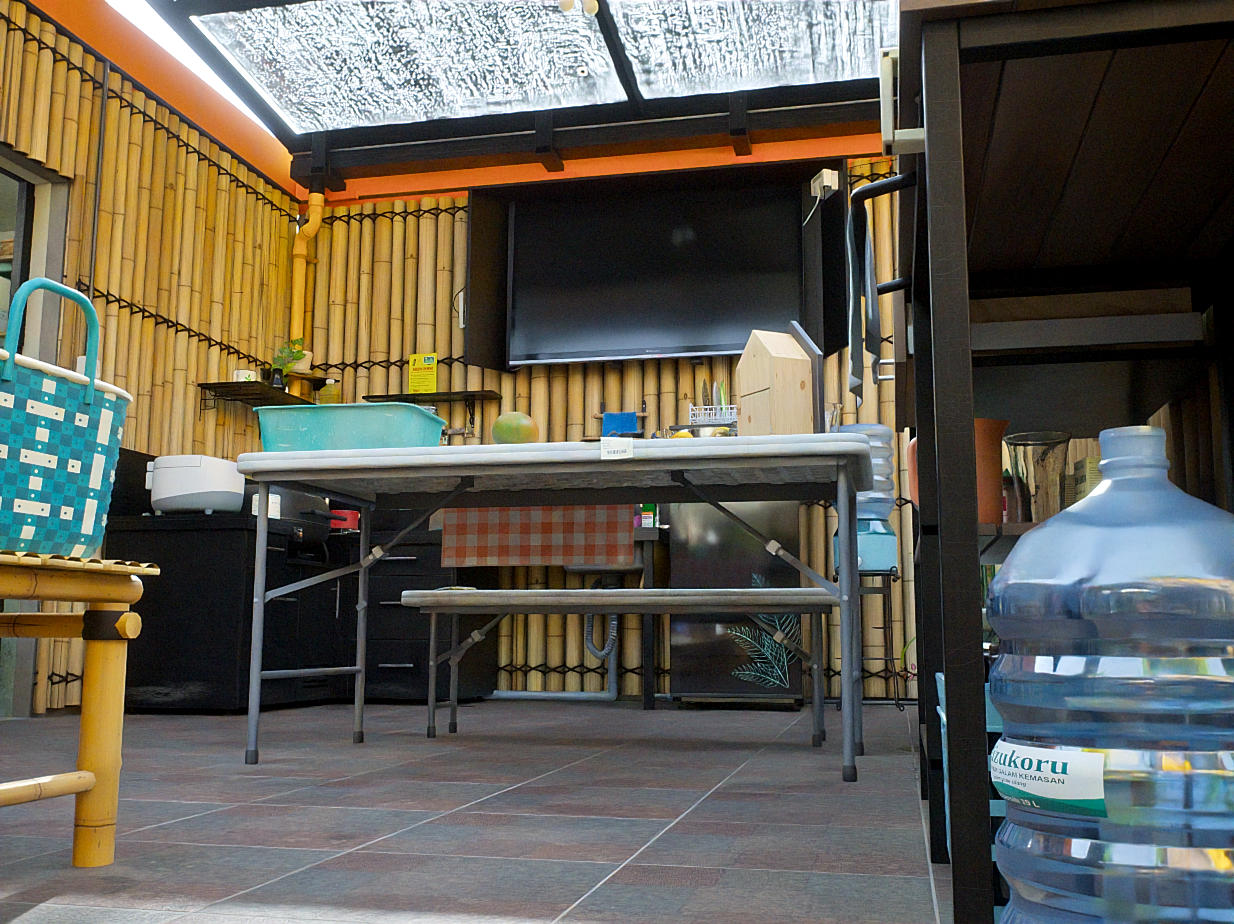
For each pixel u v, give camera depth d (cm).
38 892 143.0
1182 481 220.3
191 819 200.2
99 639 162.7
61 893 142.5
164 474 479.5
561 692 570.2
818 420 273.7
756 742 350.8
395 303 629.4
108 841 160.8
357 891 144.1
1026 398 193.6
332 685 531.4
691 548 511.5
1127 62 110.3
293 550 547.8
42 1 457.6
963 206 99.8
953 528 96.3
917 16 102.2
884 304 572.0
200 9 519.9
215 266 567.4
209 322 557.5
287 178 641.9
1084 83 114.5
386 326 630.2
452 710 381.6
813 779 259.6
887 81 115.7
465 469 281.1
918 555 207.7
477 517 354.3
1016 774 103.0
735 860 165.0
